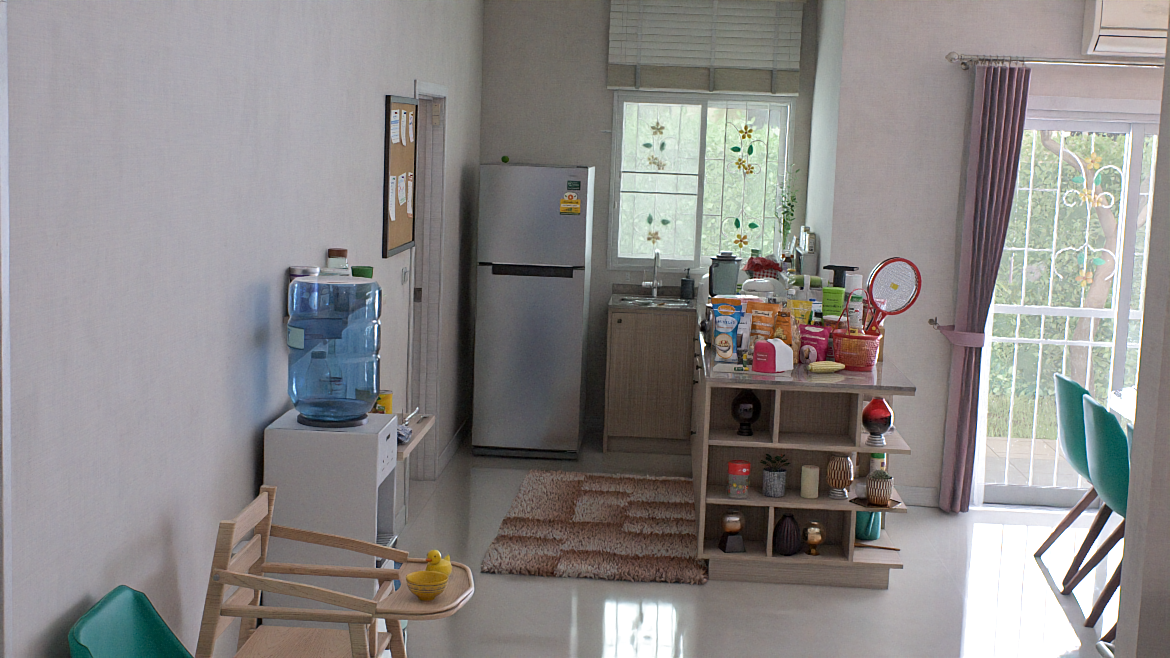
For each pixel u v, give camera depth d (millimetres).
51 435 2905
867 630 5776
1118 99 7488
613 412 8751
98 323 3121
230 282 4057
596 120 9159
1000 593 6322
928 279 7661
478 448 8570
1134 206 7627
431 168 7734
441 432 8143
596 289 9285
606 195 9211
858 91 7568
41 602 2894
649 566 6385
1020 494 7873
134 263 3317
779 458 6357
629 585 6232
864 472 6792
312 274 4639
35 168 2776
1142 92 7489
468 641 5479
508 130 9197
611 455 8726
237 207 4090
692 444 8177
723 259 7052
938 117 7561
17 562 2776
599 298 9290
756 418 6338
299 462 4350
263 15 4261
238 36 4027
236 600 3691
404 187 6588
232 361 4110
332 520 4365
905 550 6933
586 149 9184
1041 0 7463
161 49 3428
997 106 7362
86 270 3043
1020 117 7342
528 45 9128
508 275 8419
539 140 9194
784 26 8981
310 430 4342
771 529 6278
